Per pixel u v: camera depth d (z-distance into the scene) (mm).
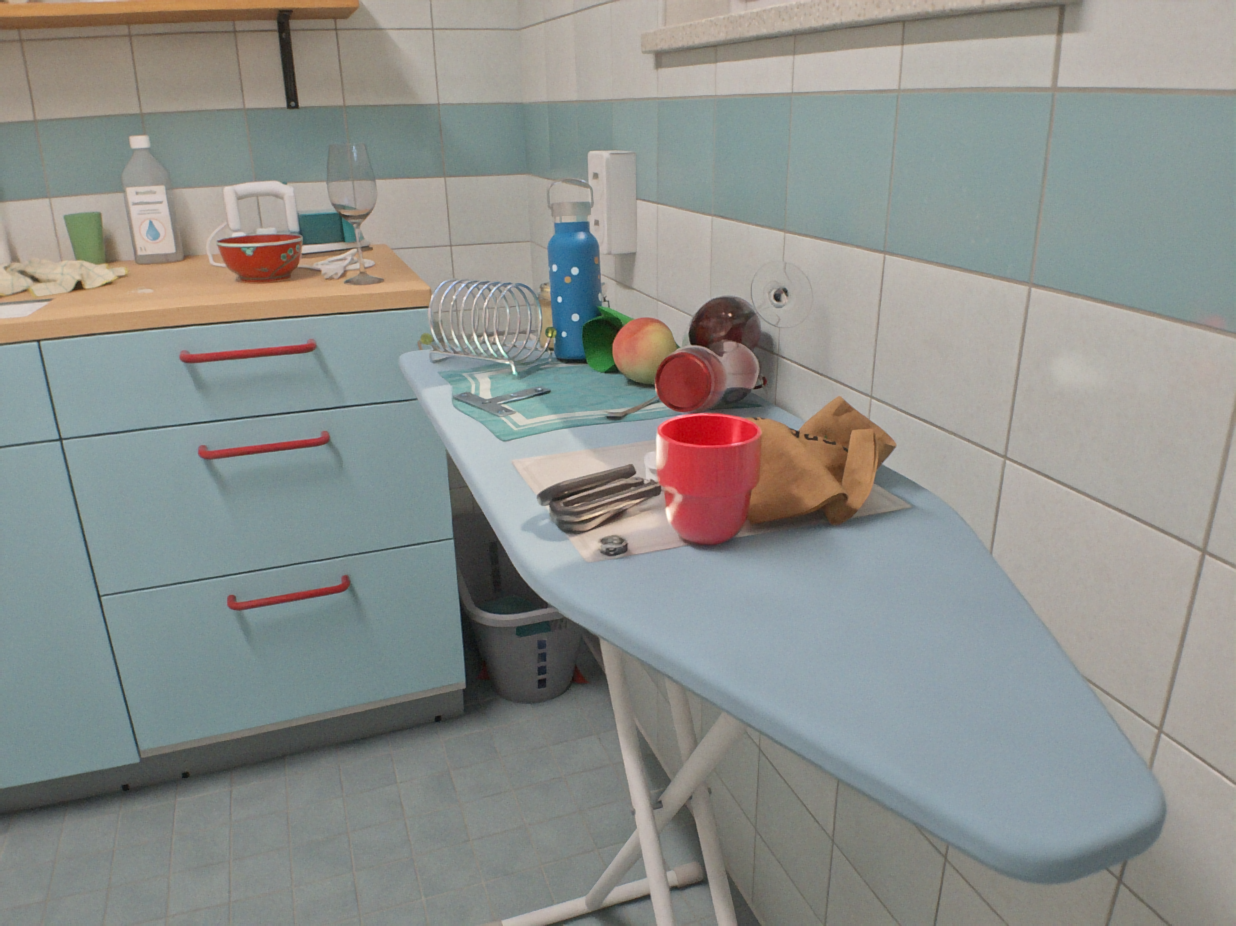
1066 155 706
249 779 1813
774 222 1131
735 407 1058
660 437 697
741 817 1496
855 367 1012
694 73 1277
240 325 1501
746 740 1433
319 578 1695
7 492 1466
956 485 884
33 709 1598
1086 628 757
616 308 1710
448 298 2196
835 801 1198
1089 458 730
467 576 2350
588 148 1730
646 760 1841
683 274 1405
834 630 608
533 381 1175
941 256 858
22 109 1781
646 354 1108
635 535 745
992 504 841
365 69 1971
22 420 1438
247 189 1850
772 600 645
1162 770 701
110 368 1457
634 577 679
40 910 1501
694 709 1625
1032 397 777
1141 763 482
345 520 1673
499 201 2160
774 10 1019
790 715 526
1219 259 598
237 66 1888
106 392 1467
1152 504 679
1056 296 738
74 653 1590
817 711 528
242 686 1717
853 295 997
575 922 1483
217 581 1633
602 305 1252
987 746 498
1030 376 776
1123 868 751
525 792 1763
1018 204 761
